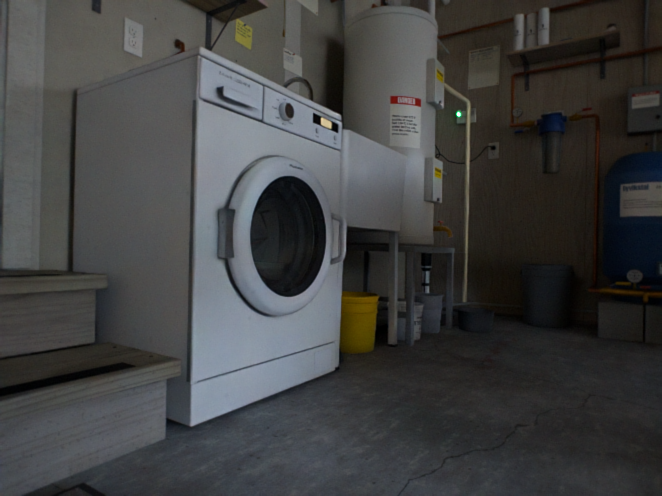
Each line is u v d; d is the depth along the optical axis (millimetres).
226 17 1839
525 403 1293
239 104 1137
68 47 1362
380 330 2395
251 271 1122
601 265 2761
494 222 3117
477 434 1065
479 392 1387
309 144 1397
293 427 1084
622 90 2711
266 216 1616
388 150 1852
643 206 2272
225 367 1118
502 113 3097
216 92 1073
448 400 1306
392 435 1049
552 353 1954
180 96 1068
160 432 992
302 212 1429
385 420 1142
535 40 2859
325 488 809
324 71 2515
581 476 871
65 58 1355
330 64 2564
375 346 2023
